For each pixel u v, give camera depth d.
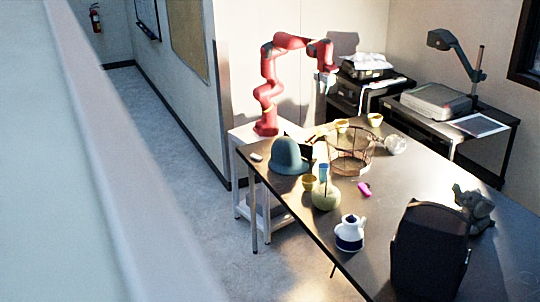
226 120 3.941
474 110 3.557
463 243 1.753
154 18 5.329
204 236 3.740
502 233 2.285
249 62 3.798
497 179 3.376
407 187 2.655
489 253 2.167
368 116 3.329
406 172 2.791
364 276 2.069
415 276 1.932
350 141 3.147
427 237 1.820
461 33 3.495
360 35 4.154
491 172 3.451
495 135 3.432
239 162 4.192
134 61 7.419
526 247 2.191
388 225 2.368
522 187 3.319
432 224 1.808
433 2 3.672
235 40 3.663
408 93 3.390
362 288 2.008
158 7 5.081
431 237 1.811
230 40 3.645
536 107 3.069
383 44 4.309
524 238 2.247
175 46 4.756
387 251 2.203
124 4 6.990
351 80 3.753
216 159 4.408
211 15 3.559
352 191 2.637
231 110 3.919
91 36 6.988
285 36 2.920
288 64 3.965
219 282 3.302
